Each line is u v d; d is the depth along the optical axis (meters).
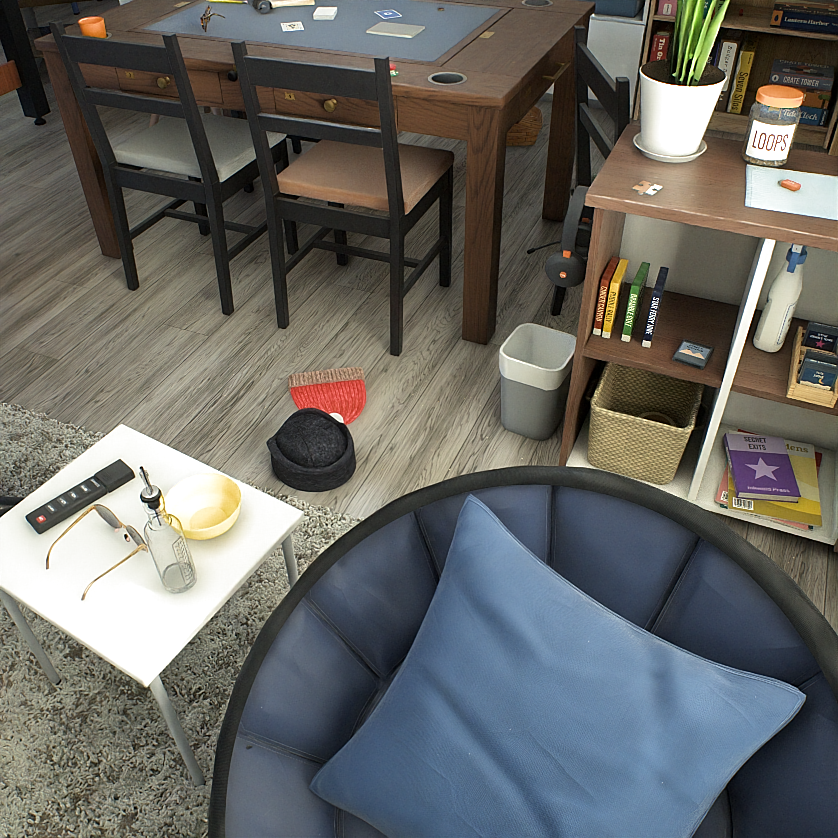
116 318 2.599
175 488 1.350
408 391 2.291
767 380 1.626
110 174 2.467
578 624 0.931
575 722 0.881
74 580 1.272
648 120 1.518
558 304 2.528
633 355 1.697
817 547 1.839
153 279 2.775
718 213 1.383
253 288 2.717
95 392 2.314
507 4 2.561
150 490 1.130
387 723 1.002
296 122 2.052
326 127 2.027
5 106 4.106
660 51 3.564
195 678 1.602
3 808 1.408
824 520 1.798
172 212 2.736
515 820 0.886
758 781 0.882
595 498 1.036
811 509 1.804
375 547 1.133
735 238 1.738
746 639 0.917
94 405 2.270
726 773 0.849
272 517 1.366
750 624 0.912
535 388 2.003
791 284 1.597
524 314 2.570
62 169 3.487
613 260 1.719
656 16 3.466
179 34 2.385
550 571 0.996
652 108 1.493
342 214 2.220
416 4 2.579
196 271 2.809
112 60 2.143
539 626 0.937
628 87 1.699
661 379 1.995
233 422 2.205
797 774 0.845
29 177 3.435
